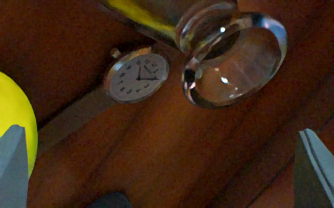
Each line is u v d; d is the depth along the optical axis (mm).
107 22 369
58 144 418
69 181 448
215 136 487
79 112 400
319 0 436
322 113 501
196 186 521
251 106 482
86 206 475
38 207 452
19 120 321
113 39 379
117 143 443
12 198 132
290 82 483
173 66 417
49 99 389
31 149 331
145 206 508
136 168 471
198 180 517
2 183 125
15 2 333
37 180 432
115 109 420
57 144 418
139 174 477
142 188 491
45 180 436
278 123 513
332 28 462
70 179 447
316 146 135
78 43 370
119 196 475
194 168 503
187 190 519
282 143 519
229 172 529
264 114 496
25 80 371
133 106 425
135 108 427
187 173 503
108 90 390
